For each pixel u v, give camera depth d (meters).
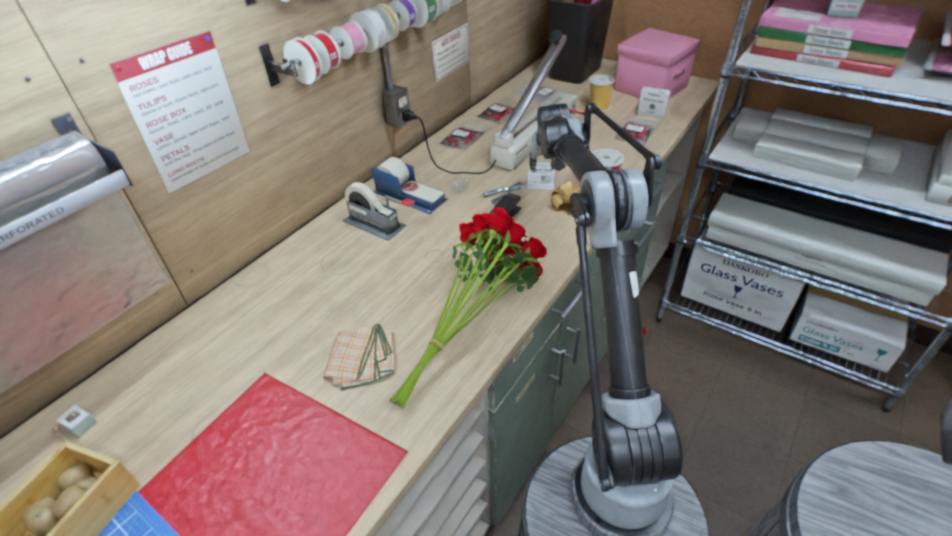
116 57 1.042
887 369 2.073
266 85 1.326
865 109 1.973
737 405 2.162
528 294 1.347
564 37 1.775
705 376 2.267
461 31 1.882
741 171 2.271
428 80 1.829
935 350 1.877
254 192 1.405
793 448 2.024
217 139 1.267
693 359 2.332
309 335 1.276
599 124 1.957
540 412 1.712
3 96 0.926
